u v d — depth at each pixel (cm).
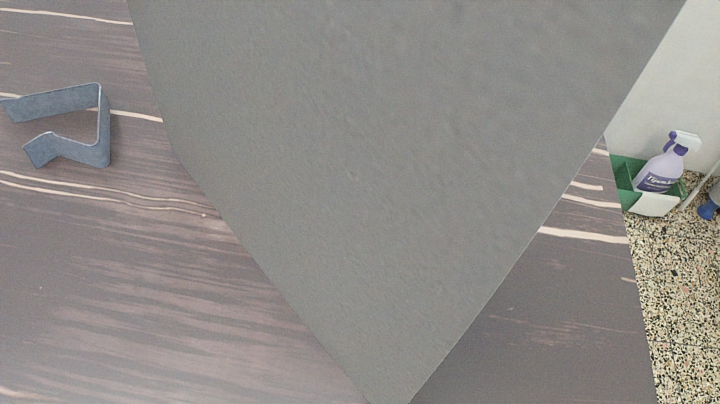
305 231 19.3
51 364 23.4
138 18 22.9
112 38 39.8
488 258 11.2
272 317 26.4
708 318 111.9
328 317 22.2
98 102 31.9
